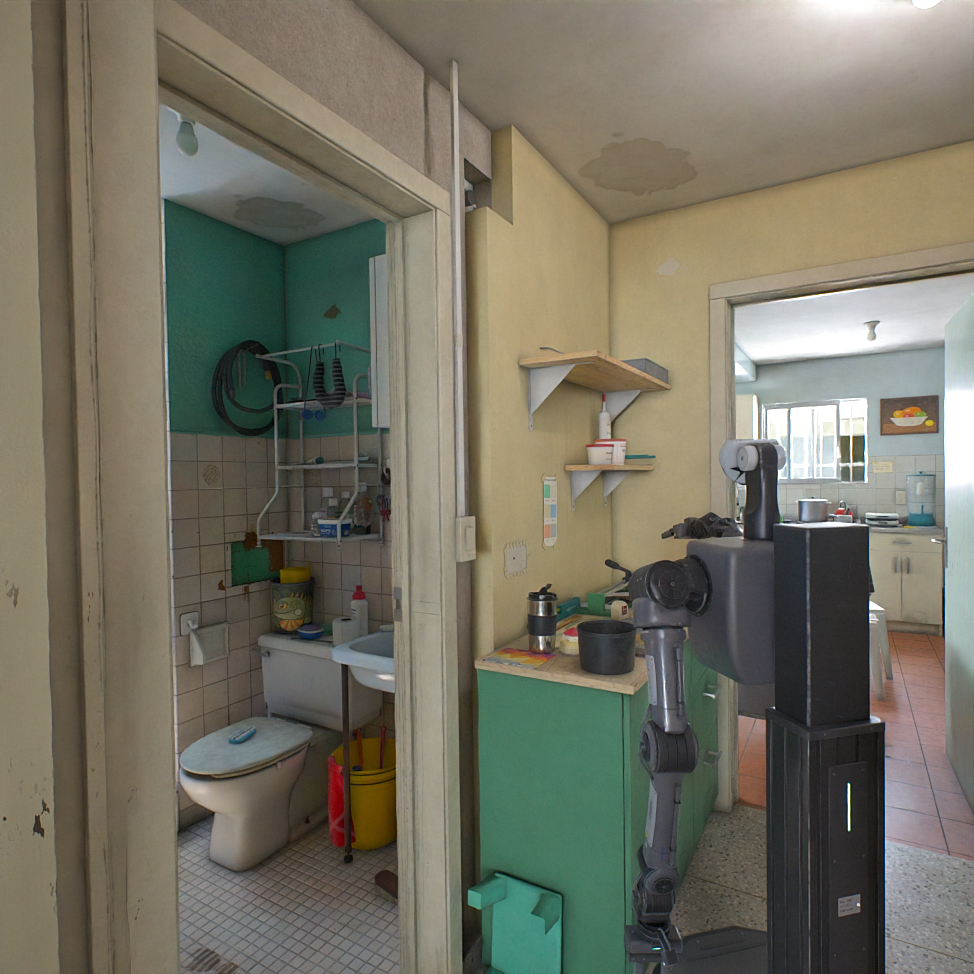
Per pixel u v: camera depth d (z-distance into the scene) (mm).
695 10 1437
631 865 1486
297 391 2819
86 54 720
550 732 1585
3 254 624
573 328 2309
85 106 719
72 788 717
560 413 2202
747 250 2378
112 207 758
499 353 1819
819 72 1667
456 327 1606
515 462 1904
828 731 1051
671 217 2522
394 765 2246
